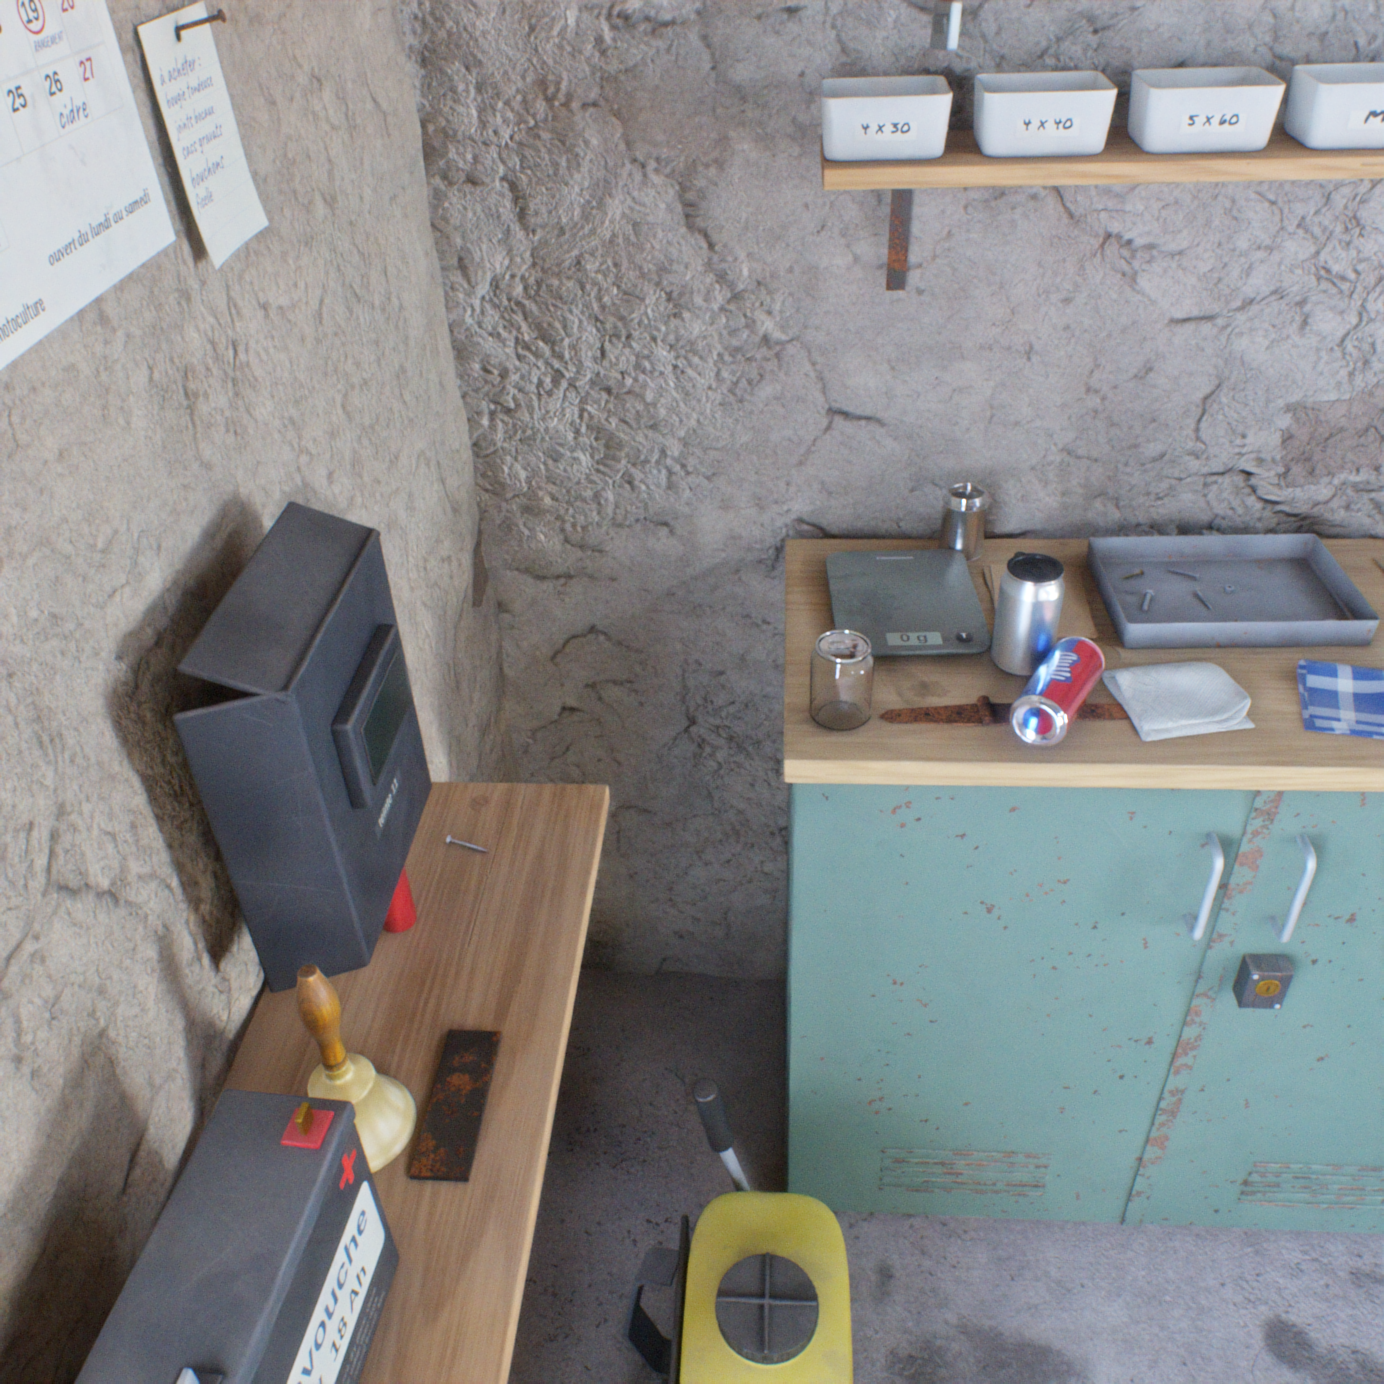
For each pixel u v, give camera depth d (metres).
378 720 0.864
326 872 0.836
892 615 1.410
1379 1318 1.659
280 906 0.839
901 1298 1.706
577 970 0.981
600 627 1.760
